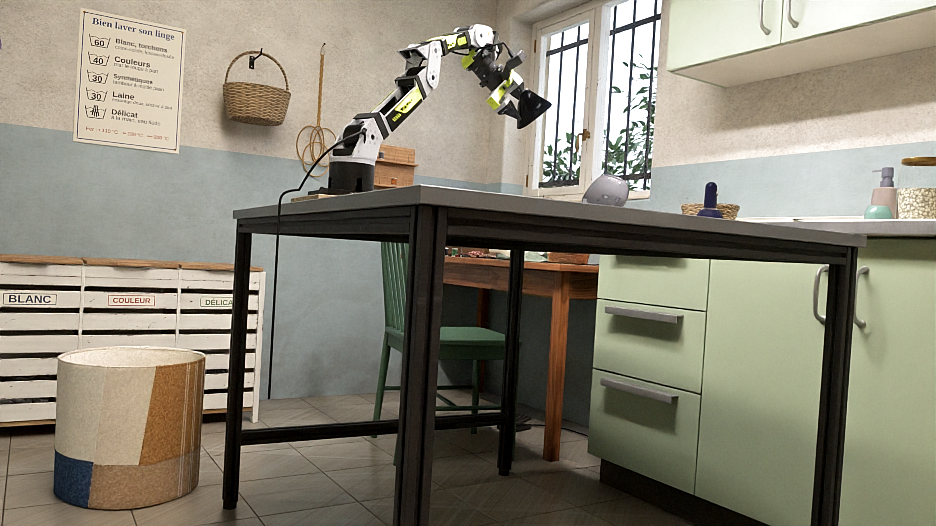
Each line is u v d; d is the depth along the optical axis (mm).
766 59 2248
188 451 2041
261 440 1990
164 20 3044
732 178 2590
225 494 1947
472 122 3927
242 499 2039
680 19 2421
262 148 3301
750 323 1865
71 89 2865
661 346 2124
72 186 2884
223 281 2823
